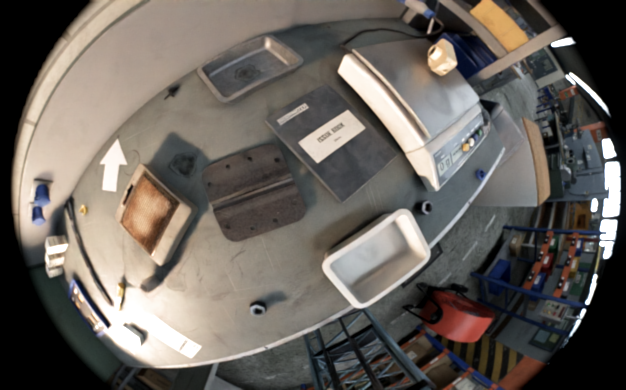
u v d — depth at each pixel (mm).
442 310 833
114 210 254
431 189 331
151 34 137
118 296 211
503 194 1047
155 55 190
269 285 300
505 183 1018
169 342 237
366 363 361
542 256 713
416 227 285
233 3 182
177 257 277
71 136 133
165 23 137
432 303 985
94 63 82
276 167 308
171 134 291
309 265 314
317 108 318
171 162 288
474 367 515
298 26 342
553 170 1117
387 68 264
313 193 324
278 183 312
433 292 1175
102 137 233
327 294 314
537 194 698
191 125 299
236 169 299
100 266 224
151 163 280
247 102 318
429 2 297
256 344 281
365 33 378
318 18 334
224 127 309
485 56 476
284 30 337
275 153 311
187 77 301
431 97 274
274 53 328
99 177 248
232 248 296
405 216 287
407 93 265
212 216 295
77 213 217
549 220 1381
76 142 158
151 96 279
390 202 344
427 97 272
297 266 311
